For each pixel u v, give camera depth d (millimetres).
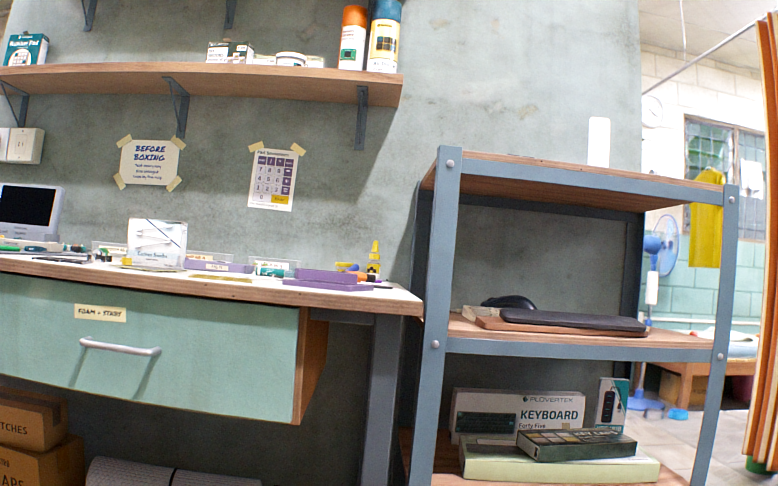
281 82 1219
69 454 1162
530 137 1363
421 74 1364
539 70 1368
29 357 697
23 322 699
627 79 1371
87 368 698
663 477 988
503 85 1366
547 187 1126
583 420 1346
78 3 1358
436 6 1369
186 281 692
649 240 3623
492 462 983
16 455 1039
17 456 1039
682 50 4223
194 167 1350
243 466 1333
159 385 699
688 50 4224
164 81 1240
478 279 1352
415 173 1357
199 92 1327
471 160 917
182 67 1167
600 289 1356
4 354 697
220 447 1333
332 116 1358
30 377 697
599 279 1356
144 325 701
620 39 1374
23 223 1220
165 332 701
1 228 1208
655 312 4185
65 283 701
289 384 702
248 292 692
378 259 1293
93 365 699
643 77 4234
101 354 699
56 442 1140
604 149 1255
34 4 1357
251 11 1363
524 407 1212
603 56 1372
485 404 1208
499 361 1348
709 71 4246
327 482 1334
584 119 1366
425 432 900
